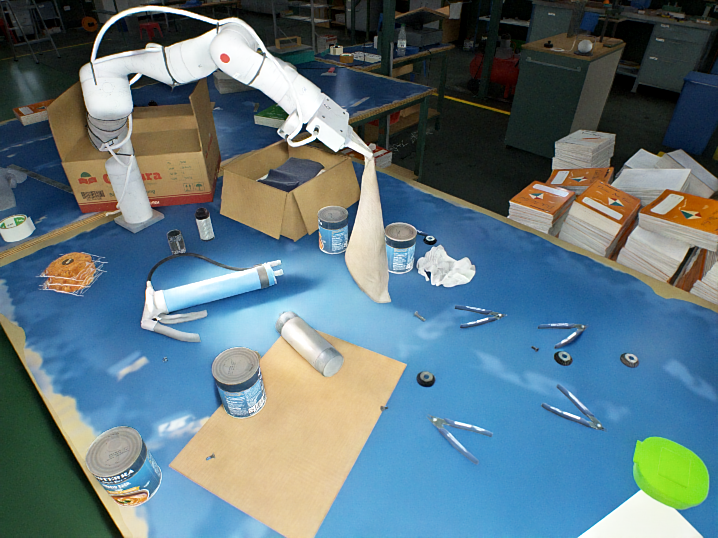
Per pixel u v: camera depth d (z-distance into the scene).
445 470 0.777
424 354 0.991
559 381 0.931
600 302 1.130
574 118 3.382
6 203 1.525
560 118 3.383
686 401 0.886
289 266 1.243
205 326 1.055
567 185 1.744
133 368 0.951
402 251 1.173
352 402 0.885
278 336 1.032
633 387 0.916
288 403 0.882
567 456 0.795
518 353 0.993
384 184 1.639
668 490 0.702
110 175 1.286
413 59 3.428
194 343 1.012
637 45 5.676
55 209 1.493
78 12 9.153
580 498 0.733
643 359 0.977
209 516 0.710
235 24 0.764
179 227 1.401
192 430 0.835
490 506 0.726
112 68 0.834
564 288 1.174
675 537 0.677
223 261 1.260
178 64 0.785
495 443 0.818
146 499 0.725
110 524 1.385
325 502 0.727
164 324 1.059
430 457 0.796
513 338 1.030
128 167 1.275
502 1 4.387
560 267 1.247
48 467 1.531
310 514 0.712
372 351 0.992
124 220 1.402
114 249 1.305
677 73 4.945
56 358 0.969
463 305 1.119
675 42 4.785
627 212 1.462
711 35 4.962
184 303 1.071
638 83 5.290
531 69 3.359
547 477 0.764
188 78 0.811
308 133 2.043
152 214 1.429
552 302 1.129
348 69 2.987
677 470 0.723
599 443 0.815
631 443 0.813
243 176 1.324
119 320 1.068
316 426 0.841
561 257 1.285
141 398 0.890
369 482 0.759
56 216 1.456
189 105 1.789
